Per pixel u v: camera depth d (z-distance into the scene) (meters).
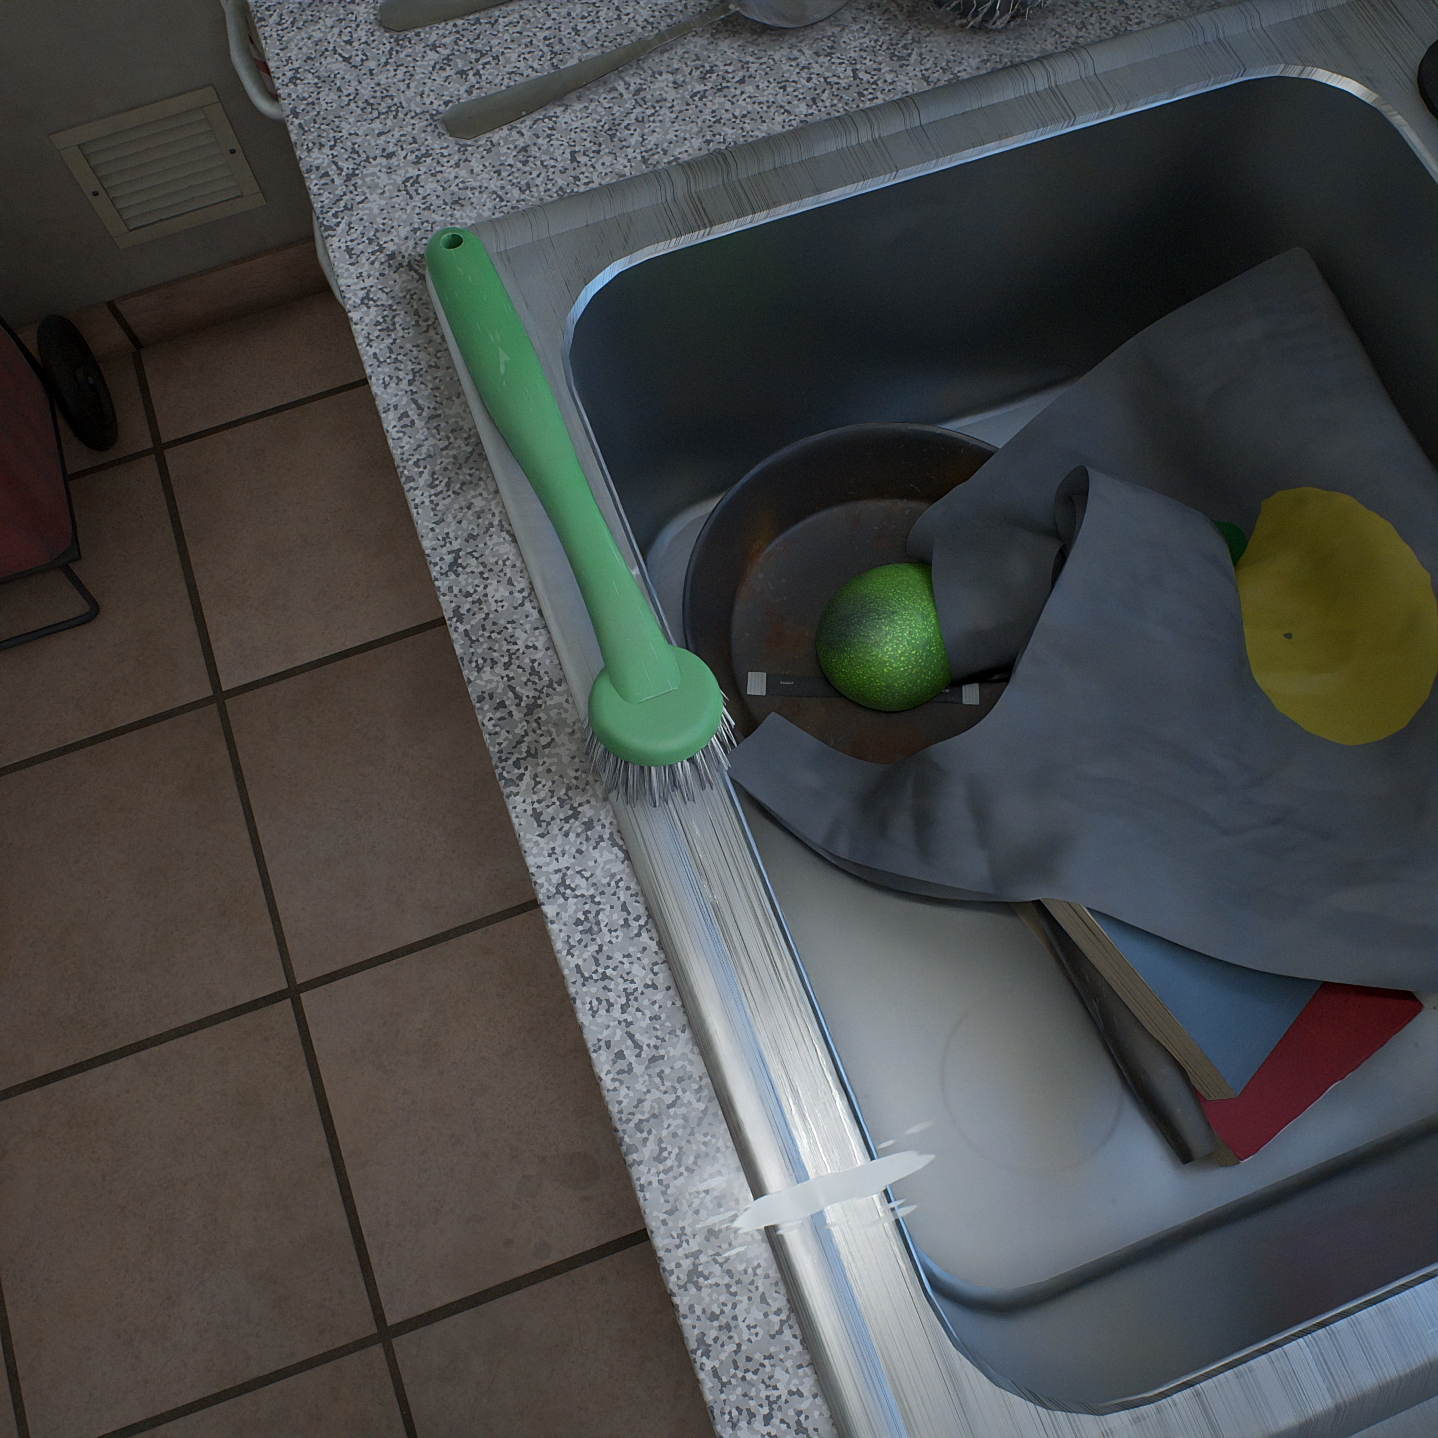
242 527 1.507
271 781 1.397
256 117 1.375
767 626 0.656
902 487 0.674
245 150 1.407
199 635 1.462
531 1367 1.193
